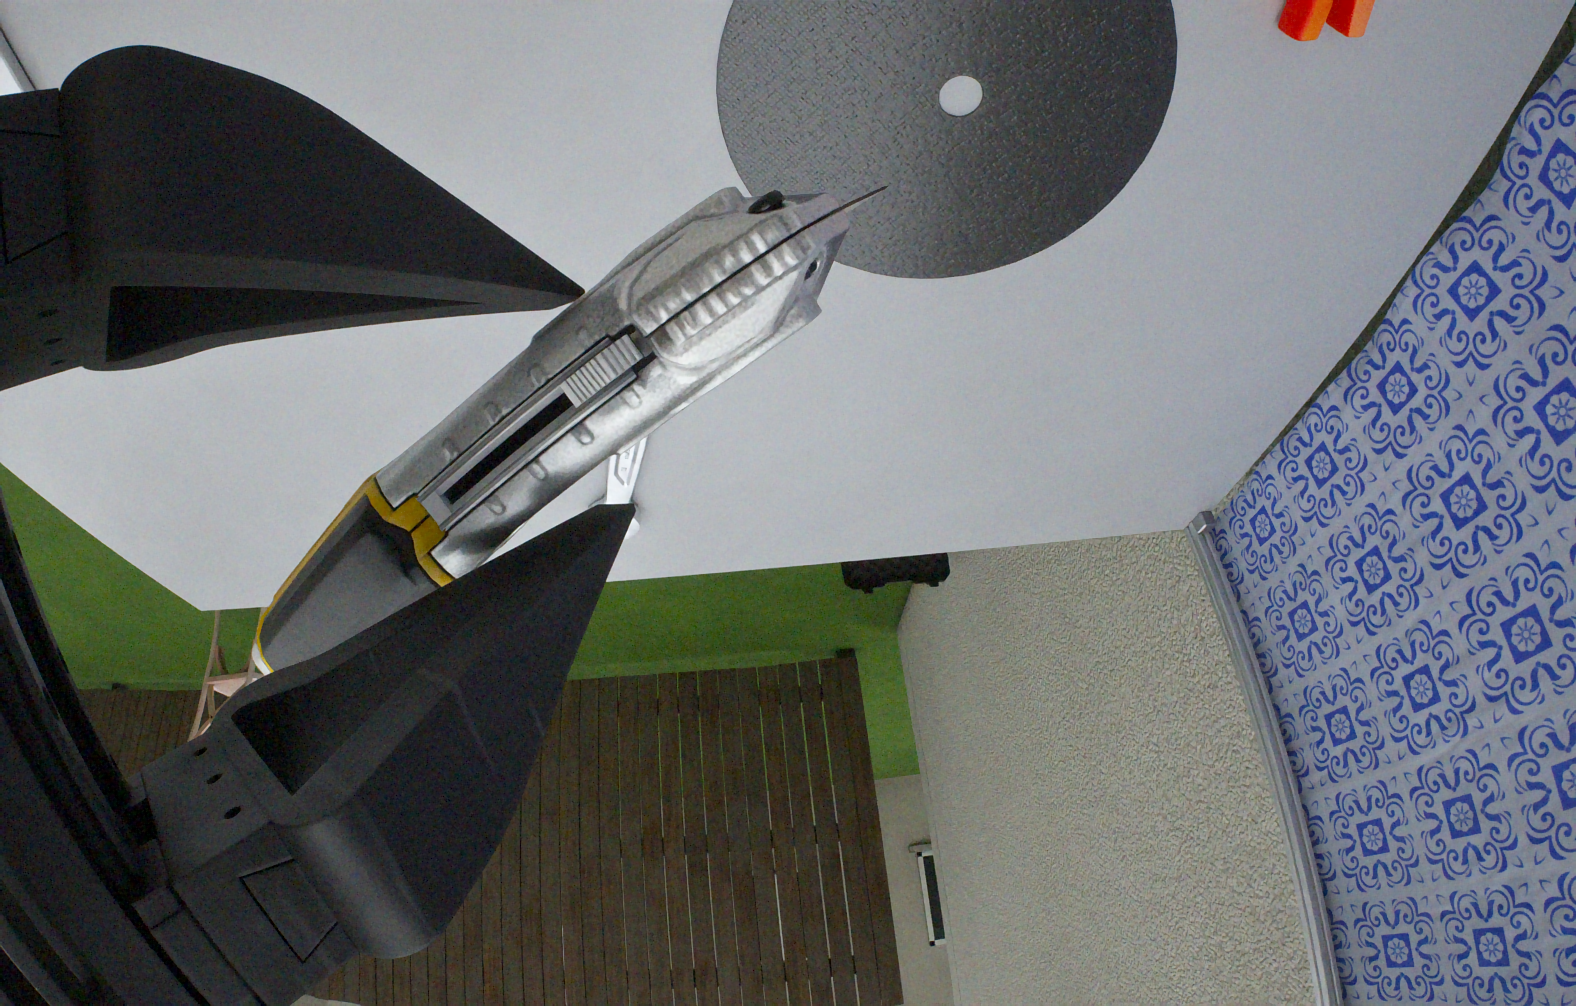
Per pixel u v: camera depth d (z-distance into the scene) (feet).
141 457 1.276
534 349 0.307
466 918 8.848
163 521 1.527
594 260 1.093
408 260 0.211
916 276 1.199
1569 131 0.652
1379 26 0.687
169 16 0.519
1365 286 1.235
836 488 1.822
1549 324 0.844
